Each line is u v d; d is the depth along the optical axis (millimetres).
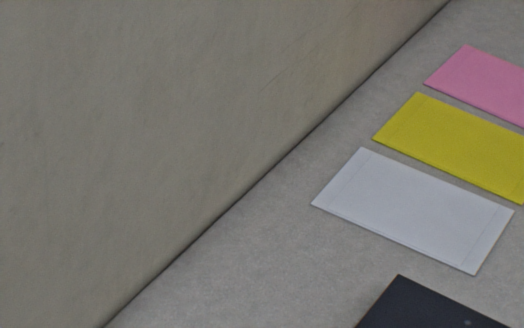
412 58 1626
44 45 876
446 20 1722
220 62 1159
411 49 1646
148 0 985
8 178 907
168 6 1020
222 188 1295
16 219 942
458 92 1562
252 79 1245
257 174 1371
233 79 1203
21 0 827
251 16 1178
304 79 1379
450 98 1553
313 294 1226
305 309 1207
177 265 1244
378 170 1407
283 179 1380
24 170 923
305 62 1359
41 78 891
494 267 1285
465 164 1432
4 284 966
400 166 1417
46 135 931
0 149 881
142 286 1213
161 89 1073
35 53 870
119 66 988
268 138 1355
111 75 983
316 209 1340
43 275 1019
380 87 1559
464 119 1512
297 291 1228
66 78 923
